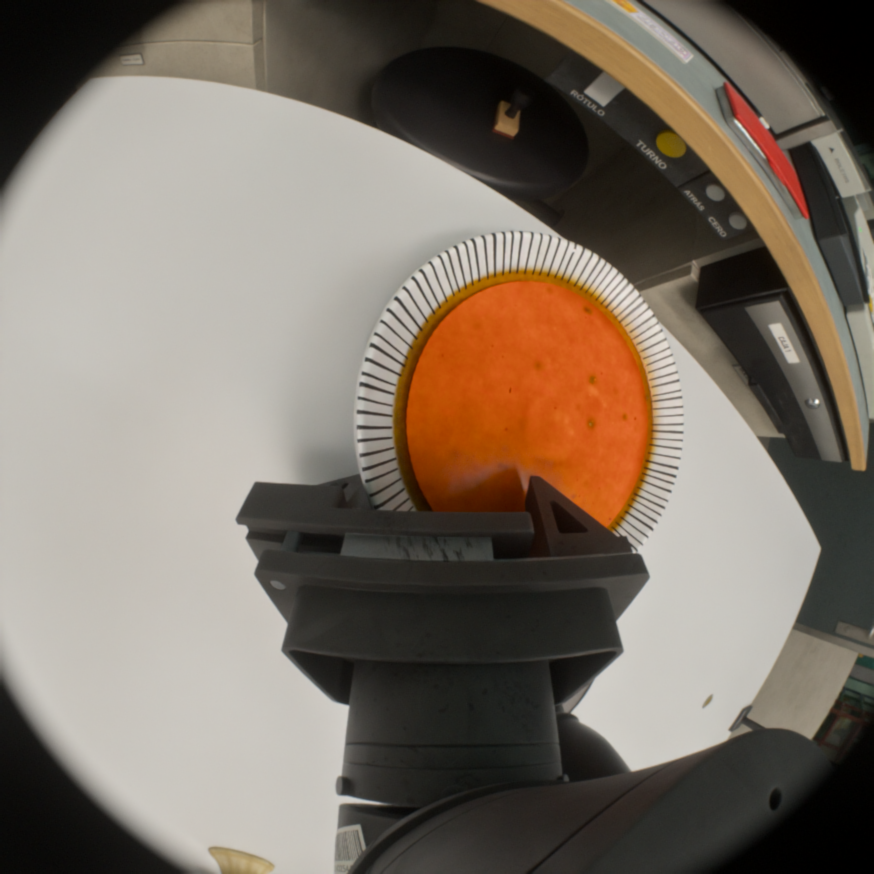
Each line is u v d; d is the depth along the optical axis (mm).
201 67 193
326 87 375
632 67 114
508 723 60
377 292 177
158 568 144
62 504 121
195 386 151
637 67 112
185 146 131
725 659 328
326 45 272
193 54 165
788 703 653
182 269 143
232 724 155
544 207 809
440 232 186
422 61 309
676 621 270
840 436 308
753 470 301
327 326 170
